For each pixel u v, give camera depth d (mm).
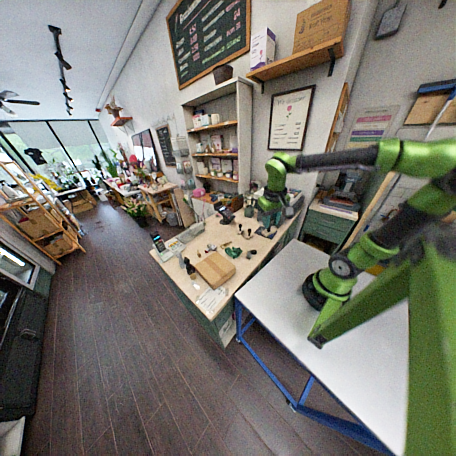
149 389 869
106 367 972
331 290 419
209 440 679
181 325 1233
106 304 1428
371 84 967
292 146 1088
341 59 681
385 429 241
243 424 723
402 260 143
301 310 474
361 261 323
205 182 1990
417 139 943
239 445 659
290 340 400
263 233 502
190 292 590
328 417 417
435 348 62
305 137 1001
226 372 935
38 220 1686
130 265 1927
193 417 756
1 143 3124
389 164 193
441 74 747
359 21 577
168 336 1157
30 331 1065
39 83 2114
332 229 1230
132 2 1126
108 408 790
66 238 2116
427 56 749
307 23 599
